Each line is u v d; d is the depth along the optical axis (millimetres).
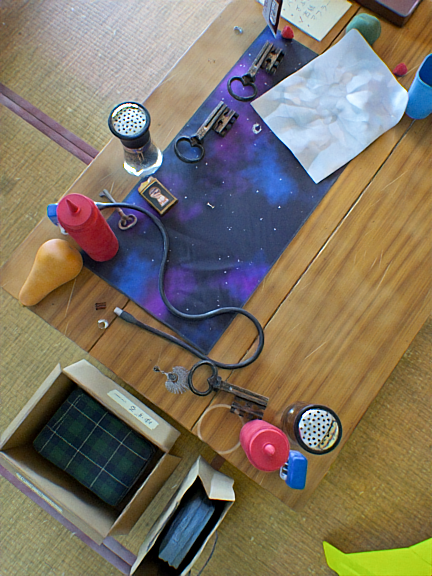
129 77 1670
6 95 1651
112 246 777
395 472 1416
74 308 798
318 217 834
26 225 1560
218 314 796
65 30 1706
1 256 1538
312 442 640
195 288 804
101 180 844
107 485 1268
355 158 857
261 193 839
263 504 1396
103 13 1722
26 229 1557
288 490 744
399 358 786
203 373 779
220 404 769
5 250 1542
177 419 764
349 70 888
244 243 821
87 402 1314
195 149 855
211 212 832
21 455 1270
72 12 1722
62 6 1727
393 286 810
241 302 800
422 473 1416
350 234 828
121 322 794
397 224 832
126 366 780
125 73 1673
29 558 1359
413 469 1418
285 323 796
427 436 1438
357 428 1440
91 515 1223
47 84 1662
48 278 758
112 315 796
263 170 848
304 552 1370
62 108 1644
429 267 817
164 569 1182
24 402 1448
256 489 1404
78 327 792
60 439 1291
